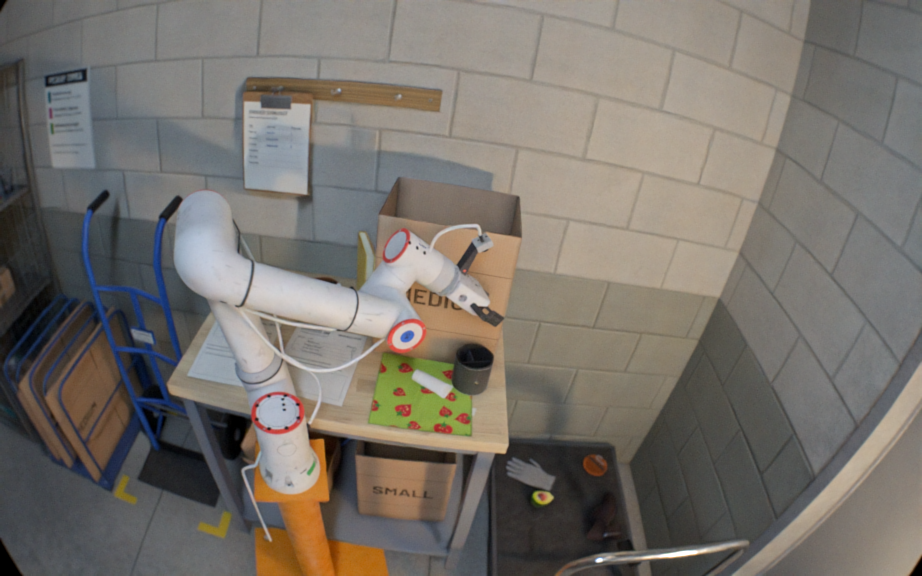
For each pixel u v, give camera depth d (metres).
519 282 1.642
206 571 1.385
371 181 1.457
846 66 0.928
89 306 1.768
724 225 1.501
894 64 0.721
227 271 0.685
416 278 1.006
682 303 1.678
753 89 1.239
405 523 1.640
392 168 1.434
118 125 1.320
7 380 1.254
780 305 1.271
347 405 1.168
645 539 1.821
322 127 1.363
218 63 1.237
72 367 1.318
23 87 1.149
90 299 1.744
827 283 1.052
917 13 0.576
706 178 1.415
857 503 0.859
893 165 0.782
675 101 1.288
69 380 1.352
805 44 1.114
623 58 1.231
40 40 1.081
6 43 1.042
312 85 1.275
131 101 1.277
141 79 1.239
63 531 1.230
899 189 0.764
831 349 0.998
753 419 1.309
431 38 1.223
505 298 1.226
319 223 1.536
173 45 1.189
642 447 2.097
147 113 1.306
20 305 1.407
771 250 1.350
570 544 1.598
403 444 1.191
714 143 1.349
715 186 1.427
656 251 1.565
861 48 0.845
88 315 1.704
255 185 1.397
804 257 1.170
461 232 1.137
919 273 0.690
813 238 1.131
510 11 1.176
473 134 1.374
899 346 0.735
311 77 1.279
